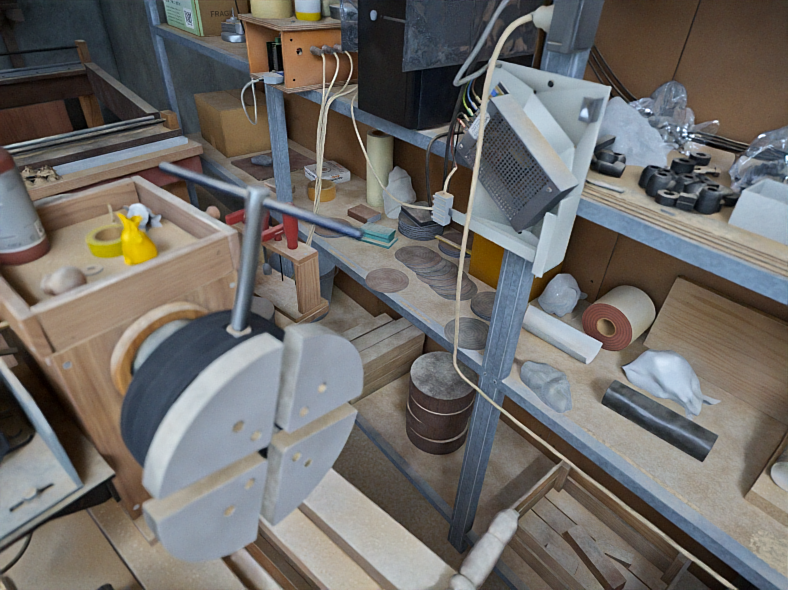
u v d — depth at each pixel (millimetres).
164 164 461
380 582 664
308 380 491
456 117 873
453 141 886
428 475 1620
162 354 470
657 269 1157
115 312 523
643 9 989
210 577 634
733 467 926
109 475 559
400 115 991
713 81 941
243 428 443
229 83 2661
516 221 819
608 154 795
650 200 740
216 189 450
